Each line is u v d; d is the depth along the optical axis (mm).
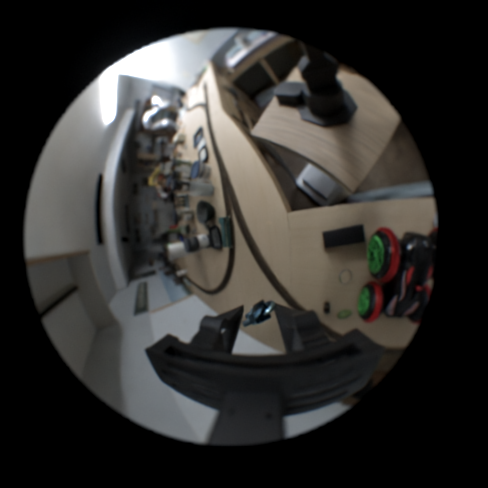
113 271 1111
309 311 57
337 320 180
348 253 173
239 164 381
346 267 177
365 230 134
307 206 997
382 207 89
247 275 454
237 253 478
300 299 284
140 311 734
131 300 917
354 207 148
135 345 355
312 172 702
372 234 109
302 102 140
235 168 400
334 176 185
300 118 182
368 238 129
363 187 488
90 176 529
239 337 520
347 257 175
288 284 316
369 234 126
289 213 286
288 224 294
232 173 418
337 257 197
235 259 495
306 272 268
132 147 2011
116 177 1183
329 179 608
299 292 287
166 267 2390
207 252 683
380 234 80
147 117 758
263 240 370
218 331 62
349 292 165
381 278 69
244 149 346
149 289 1267
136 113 989
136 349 326
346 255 177
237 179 405
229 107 441
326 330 197
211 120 445
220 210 517
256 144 755
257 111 1022
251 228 400
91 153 398
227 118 359
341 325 165
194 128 607
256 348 416
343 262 184
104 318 397
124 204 2636
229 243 465
